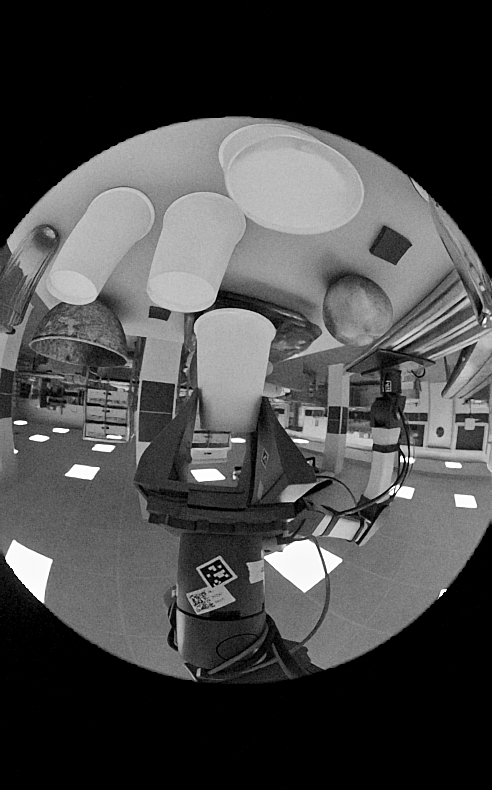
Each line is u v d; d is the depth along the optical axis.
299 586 0.787
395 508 1.571
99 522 1.201
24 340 1.751
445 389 0.977
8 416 0.791
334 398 3.761
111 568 0.684
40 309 1.125
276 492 0.100
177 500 0.077
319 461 4.749
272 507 0.083
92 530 1.023
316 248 0.118
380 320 0.119
